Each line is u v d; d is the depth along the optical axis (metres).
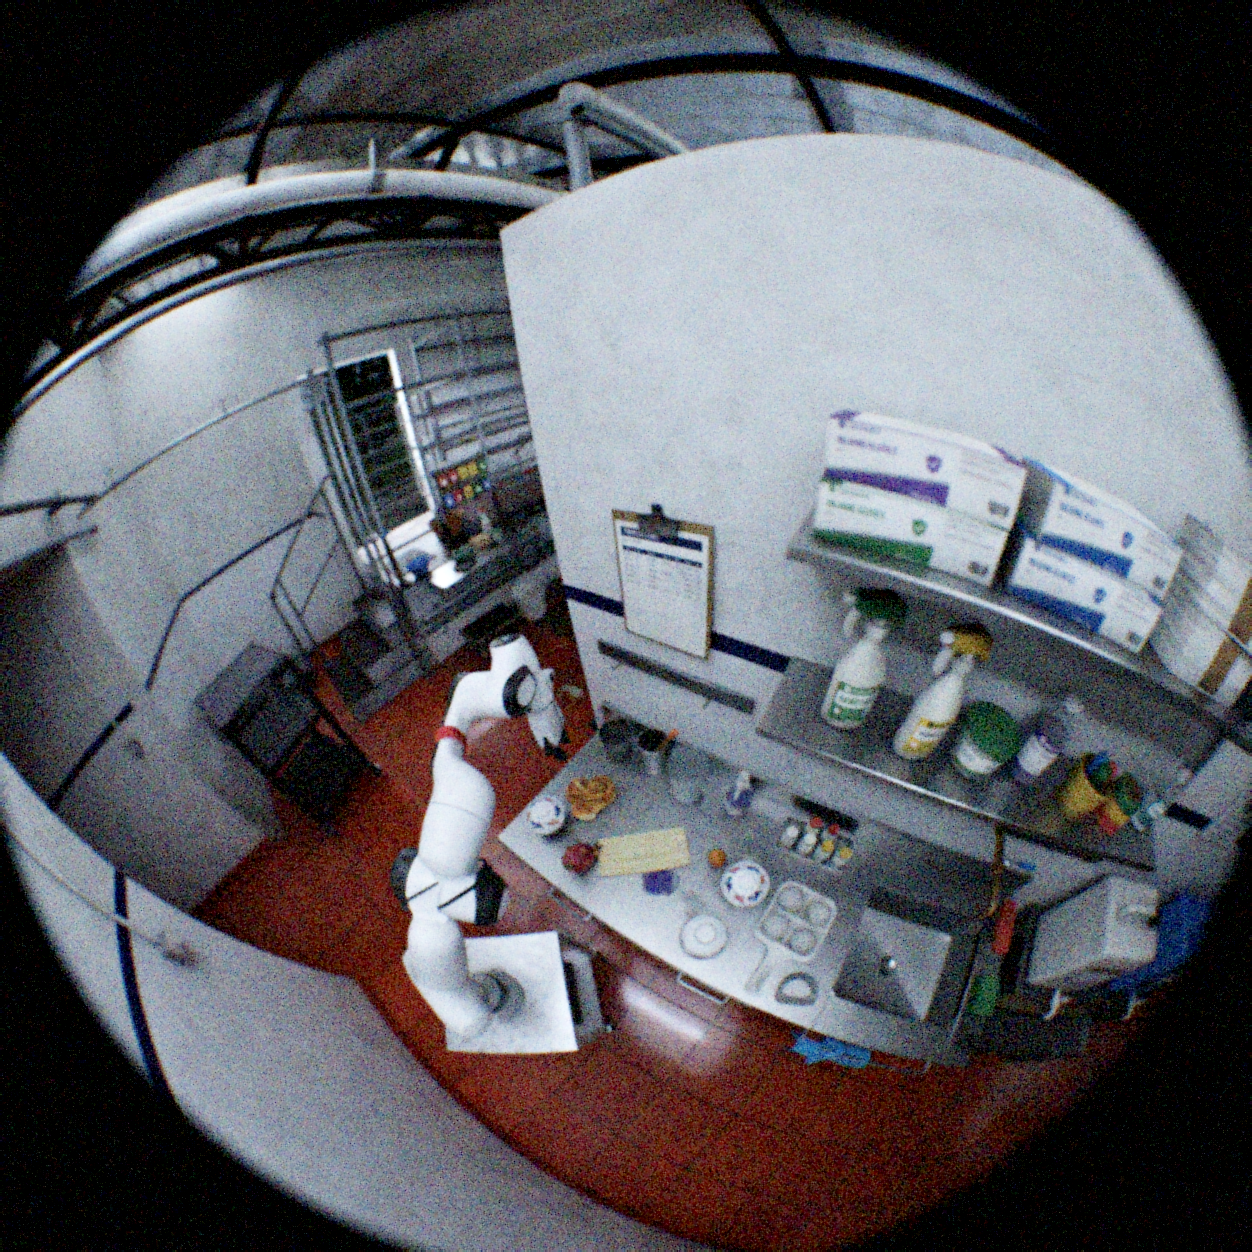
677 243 0.382
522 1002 0.727
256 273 0.217
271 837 1.644
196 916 1.014
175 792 1.051
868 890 0.747
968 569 0.307
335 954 1.188
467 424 4.030
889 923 0.771
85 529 0.536
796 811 0.970
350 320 2.357
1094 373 0.148
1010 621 0.267
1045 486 0.217
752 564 0.664
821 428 0.458
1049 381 0.207
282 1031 0.408
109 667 0.691
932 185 0.137
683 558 0.727
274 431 2.272
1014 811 0.363
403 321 1.842
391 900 1.499
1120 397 0.133
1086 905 0.322
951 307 0.244
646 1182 0.409
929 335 0.287
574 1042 0.638
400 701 2.716
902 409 0.370
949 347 0.279
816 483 0.511
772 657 0.753
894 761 0.496
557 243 0.461
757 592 0.691
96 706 0.609
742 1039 0.944
